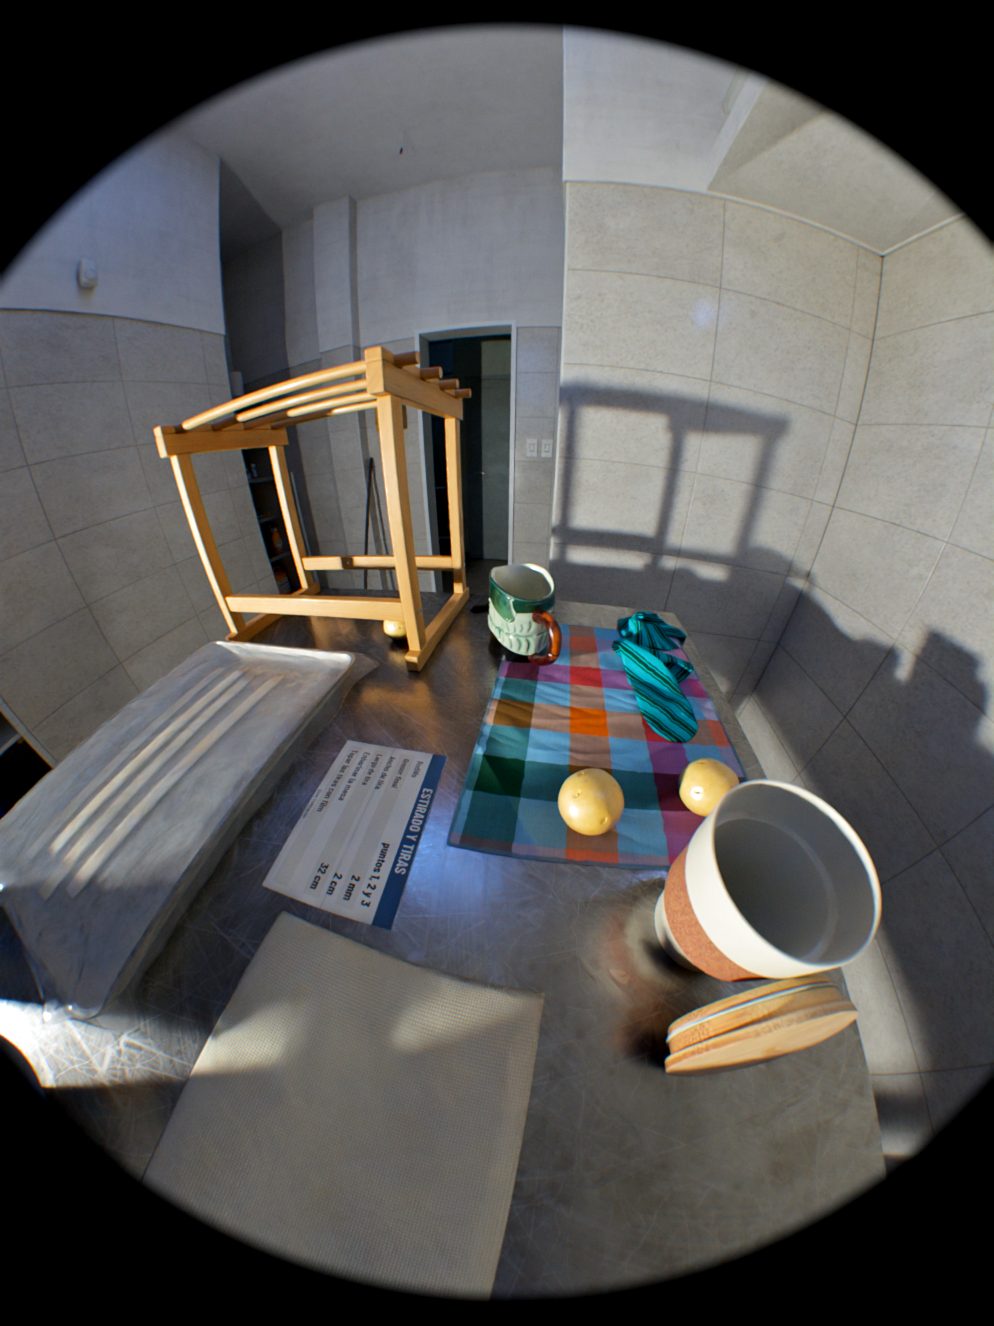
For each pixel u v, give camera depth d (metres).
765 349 0.572
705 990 0.124
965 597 0.361
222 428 0.308
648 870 0.192
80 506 0.627
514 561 2.300
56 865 0.121
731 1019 0.074
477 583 3.060
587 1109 0.082
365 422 1.833
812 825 0.123
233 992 0.107
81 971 0.075
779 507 0.819
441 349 3.646
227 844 0.187
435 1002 0.125
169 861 0.160
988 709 0.302
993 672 0.297
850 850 0.101
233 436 0.339
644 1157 0.059
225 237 0.858
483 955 0.150
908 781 0.471
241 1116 0.054
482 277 1.237
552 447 1.803
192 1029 0.084
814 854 0.120
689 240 0.445
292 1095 0.071
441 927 0.163
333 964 0.130
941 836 0.352
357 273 1.229
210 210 0.496
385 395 0.228
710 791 0.202
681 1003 0.121
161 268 0.498
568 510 0.972
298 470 2.075
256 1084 0.069
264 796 0.228
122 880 0.136
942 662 0.420
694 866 0.118
